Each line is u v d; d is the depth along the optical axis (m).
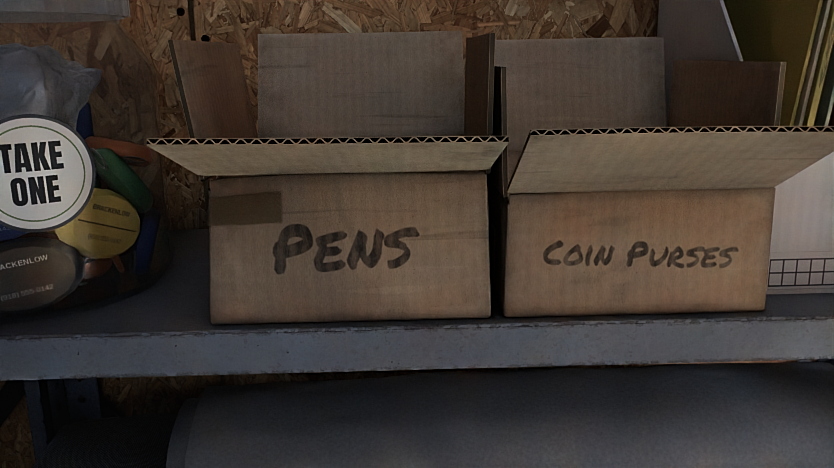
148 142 0.362
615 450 0.567
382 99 0.638
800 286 0.515
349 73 0.640
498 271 0.499
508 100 0.651
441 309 0.476
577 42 0.653
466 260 0.469
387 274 0.470
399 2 0.713
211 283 0.470
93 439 0.666
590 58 0.653
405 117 0.636
